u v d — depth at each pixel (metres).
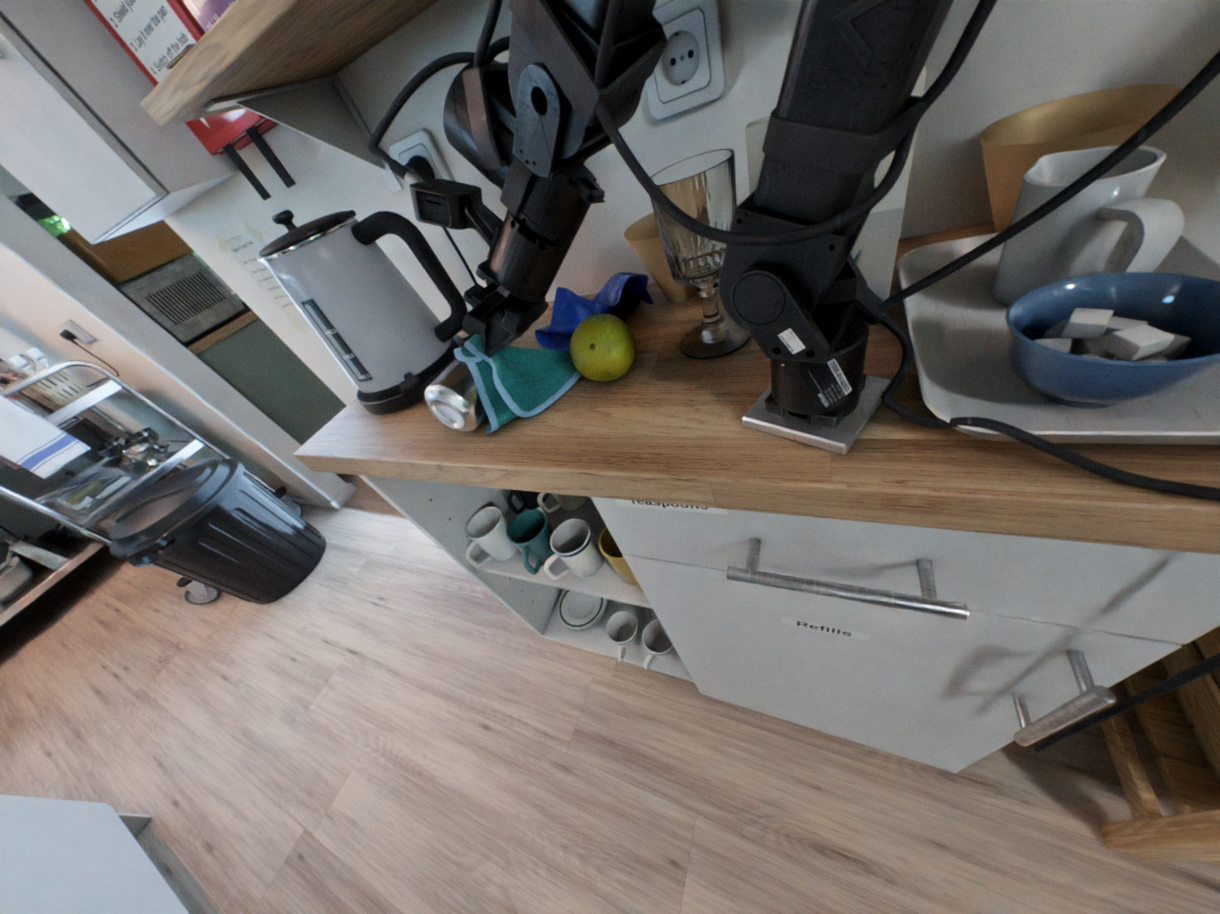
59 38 0.539
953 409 0.268
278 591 1.744
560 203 0.298
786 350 0.247
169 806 1.249
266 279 0.918
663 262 0.467
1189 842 0.522
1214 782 0.590
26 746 1.635
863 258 0.339
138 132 0.603
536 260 0.331
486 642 1.293
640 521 0.422
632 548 0.476
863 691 0.564
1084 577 0.274
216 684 1.539
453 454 0.440
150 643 1.844
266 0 0.323
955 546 0.293
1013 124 0.362
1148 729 0.647
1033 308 0.253
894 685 0.513
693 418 0.355
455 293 0.527
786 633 0.507
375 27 0.442
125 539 1.400
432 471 0.458
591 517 0.863
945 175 0.417
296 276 0.460
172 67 0.397
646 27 0.220
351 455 0.517
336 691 1.345
